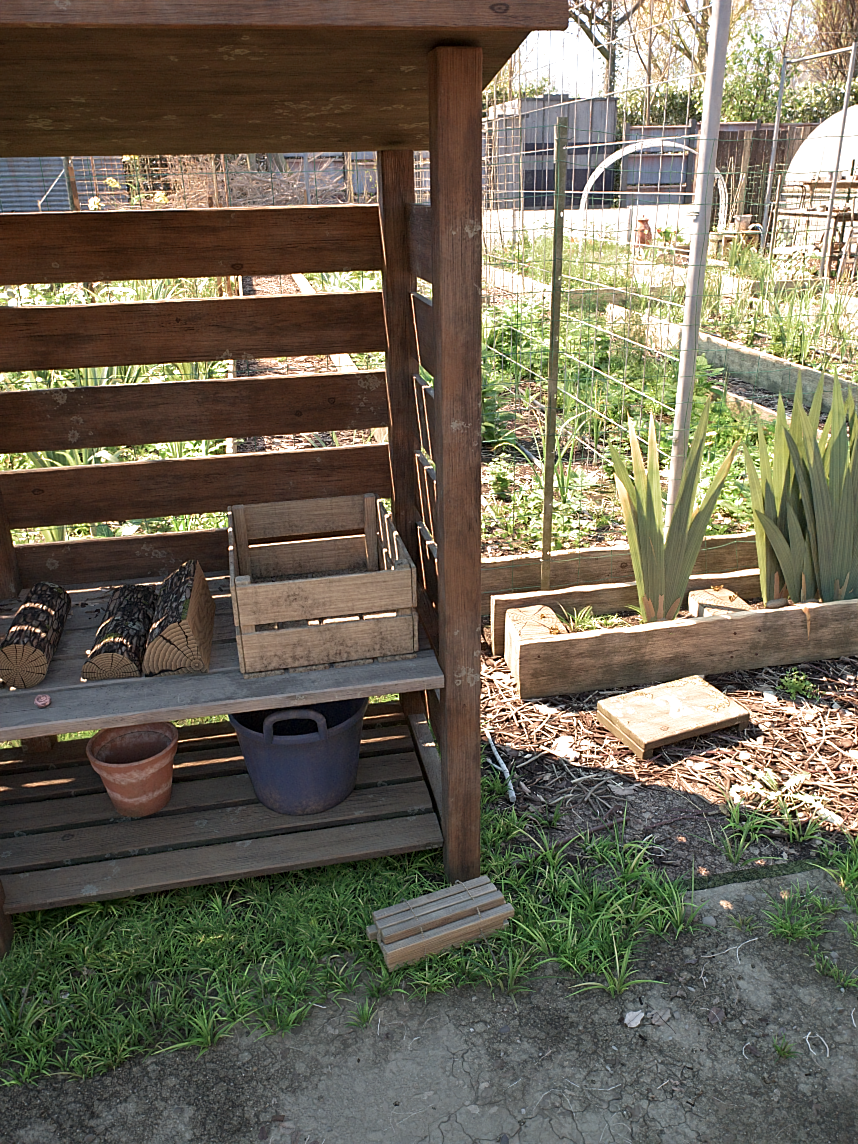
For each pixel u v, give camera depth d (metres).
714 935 1.563
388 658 1.528
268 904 1.626
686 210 14.737
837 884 1.672
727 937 1.558
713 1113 1.272
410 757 1.901
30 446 1.744
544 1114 1.275
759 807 1.817
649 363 5.223
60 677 1.508
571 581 2.680
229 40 1.086
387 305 1.713
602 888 1.614
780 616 2.348
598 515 3.216
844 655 2.442
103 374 3.826
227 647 1.594
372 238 1.717
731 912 1.610
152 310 1.691
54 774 1.869
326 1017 1.426
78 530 3.175
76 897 1.549
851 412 2.298
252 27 0.969
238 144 1.584
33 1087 1.326
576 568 2.666
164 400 1.760
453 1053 1.367
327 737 1.634
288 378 1.790
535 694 2.279
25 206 14.891
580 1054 1.362
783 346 5.585
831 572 2.442
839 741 2.090
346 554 1.859
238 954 1.521
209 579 1.865
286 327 1.750
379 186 1.659
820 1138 1.237
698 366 4.358
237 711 1.435
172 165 15.232
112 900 1.648
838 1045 1.364
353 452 1.878
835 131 14.319
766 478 2.329
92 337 1.689
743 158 14.590
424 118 1.485
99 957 1.531
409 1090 1.311
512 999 1.456
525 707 2.247
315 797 1.710
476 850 1.642
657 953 1.528
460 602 1.431
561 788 1.951
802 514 2.413
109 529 3.006
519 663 2.232
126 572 1.883
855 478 2.336
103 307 1.672
